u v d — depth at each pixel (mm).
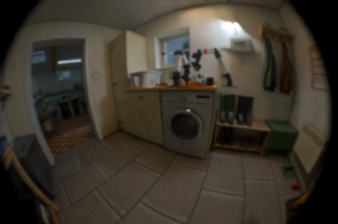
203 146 1059
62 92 3065
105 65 1578
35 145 462
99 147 1435
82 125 2449
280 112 792
